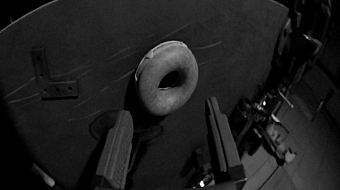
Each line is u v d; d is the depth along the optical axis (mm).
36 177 223
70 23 128
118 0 138
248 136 572
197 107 293
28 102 144
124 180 118
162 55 160
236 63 270
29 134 167
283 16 256
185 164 436
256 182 605
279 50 298
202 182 600
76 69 158
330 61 709
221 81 280
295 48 259
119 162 118
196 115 307
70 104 178
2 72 103
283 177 566
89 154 246
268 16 235
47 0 642
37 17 105
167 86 231
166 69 164
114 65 177
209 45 219
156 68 160
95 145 239
